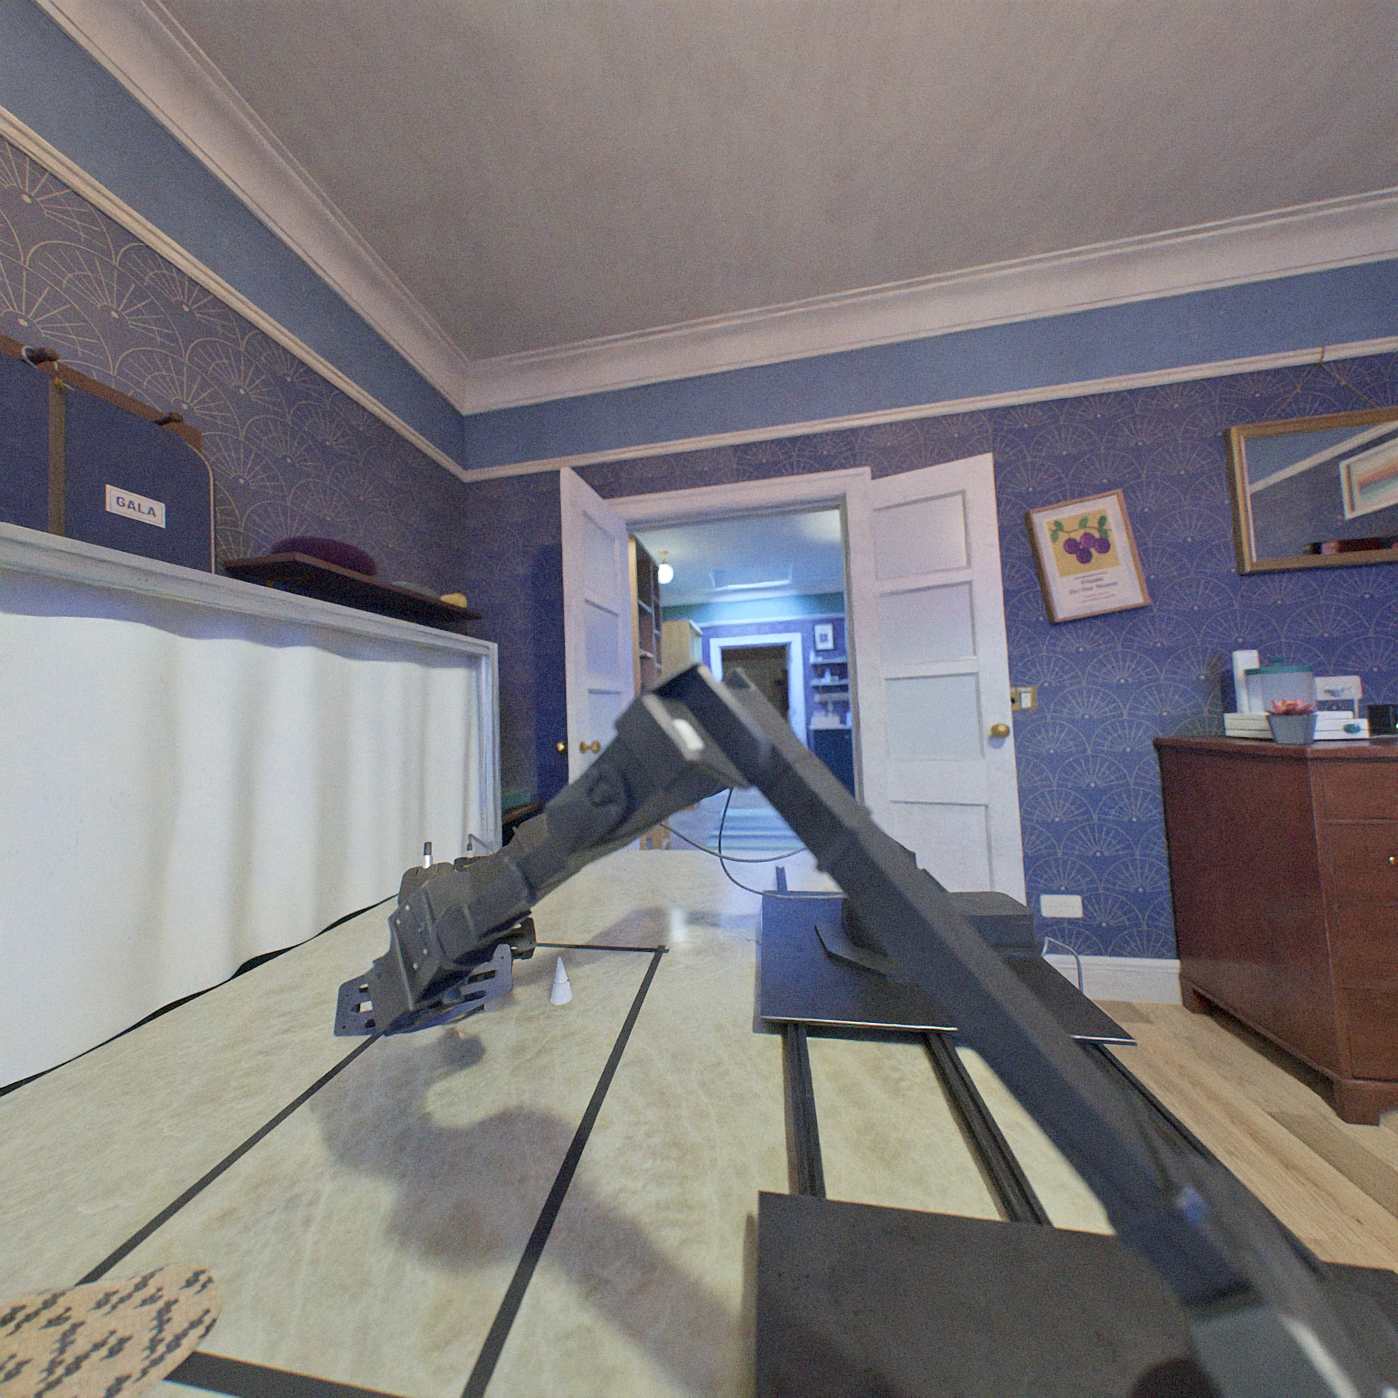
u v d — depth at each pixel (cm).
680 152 141.0
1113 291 183.8
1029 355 190.6
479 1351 27.9
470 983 46.9
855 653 197.8
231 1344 28.7
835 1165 38.3
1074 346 187.9
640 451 216.6
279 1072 51.3
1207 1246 13.5
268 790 80.2
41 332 96.5
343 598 161.7
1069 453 186.5
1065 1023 50.0
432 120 131.1
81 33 103.6
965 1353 25.0
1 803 51.9
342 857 93.3
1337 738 138.4
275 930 79.8
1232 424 177.1
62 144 100.9
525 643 224.4
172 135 120.3
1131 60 124.8
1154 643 178.7
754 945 74.5
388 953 34.3
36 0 97.4
